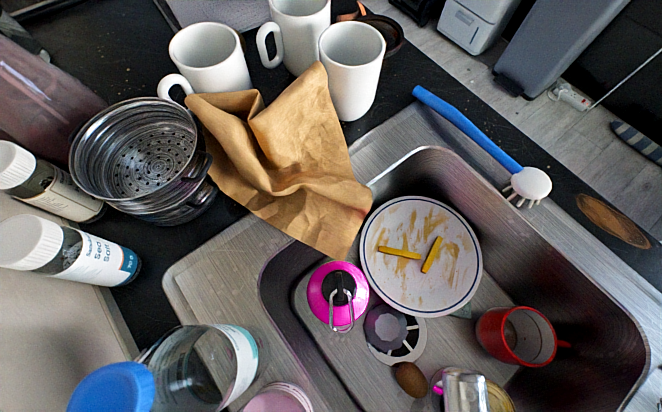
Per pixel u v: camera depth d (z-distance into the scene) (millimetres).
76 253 304
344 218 383
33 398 202
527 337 465
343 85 370
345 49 411
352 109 411
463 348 482
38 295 262
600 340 391
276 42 413
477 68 1765
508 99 1673
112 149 355
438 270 468
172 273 354
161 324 335
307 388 312
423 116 462
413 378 421
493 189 415
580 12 1257
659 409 301
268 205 390
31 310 246
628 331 358
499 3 1486
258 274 358
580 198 414
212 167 347
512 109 1644
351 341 481
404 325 467
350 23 376
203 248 368
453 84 494
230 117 326
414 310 431
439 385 194
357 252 541
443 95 484
